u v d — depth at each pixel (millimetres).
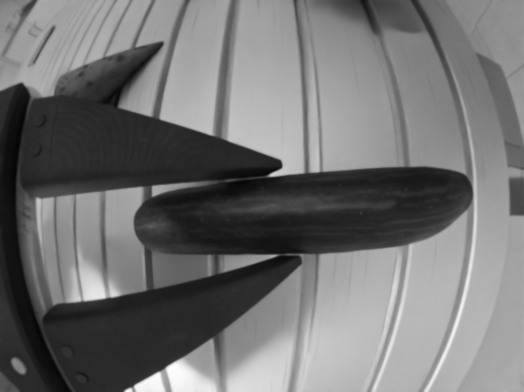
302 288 129
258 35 132
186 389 132
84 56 195
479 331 78
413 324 98
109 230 154
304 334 126
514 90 224
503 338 148
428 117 102
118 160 58
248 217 87
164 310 57
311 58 134
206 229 94
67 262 173
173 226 96
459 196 70
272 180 92
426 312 96
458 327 86
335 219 79
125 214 150
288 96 124
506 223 80
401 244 81
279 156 124
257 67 130
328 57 119
